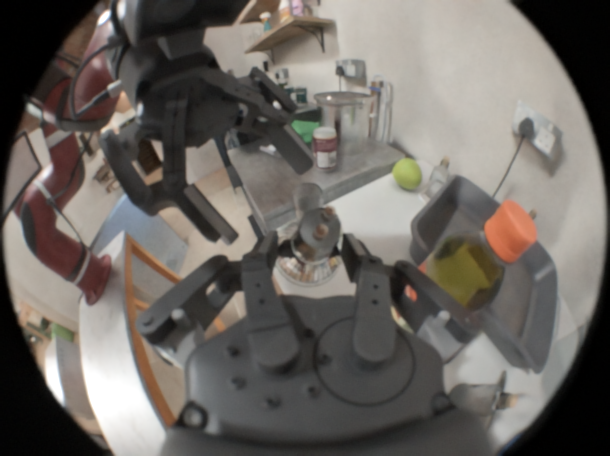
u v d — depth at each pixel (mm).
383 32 328
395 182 363
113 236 589
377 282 63
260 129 120
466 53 172
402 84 432
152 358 694
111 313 220
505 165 255
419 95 406
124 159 51
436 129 426
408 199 322
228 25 52
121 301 247
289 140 115
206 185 2033
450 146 411
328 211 90
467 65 198
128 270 349
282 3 404
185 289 57
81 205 868
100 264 287
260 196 417
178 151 69
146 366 183
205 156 2030
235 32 1088
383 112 552
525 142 163
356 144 484
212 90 80
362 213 308
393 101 511
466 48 160
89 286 223
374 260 86
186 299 53
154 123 63
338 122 429
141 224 832
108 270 298
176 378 633
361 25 362
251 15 581
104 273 289
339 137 466
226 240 83
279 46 839
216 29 952
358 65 493
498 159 271
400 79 425
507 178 263
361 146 501
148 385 146
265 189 434
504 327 85
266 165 520
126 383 118
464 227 255
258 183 456
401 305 78
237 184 469
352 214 309
